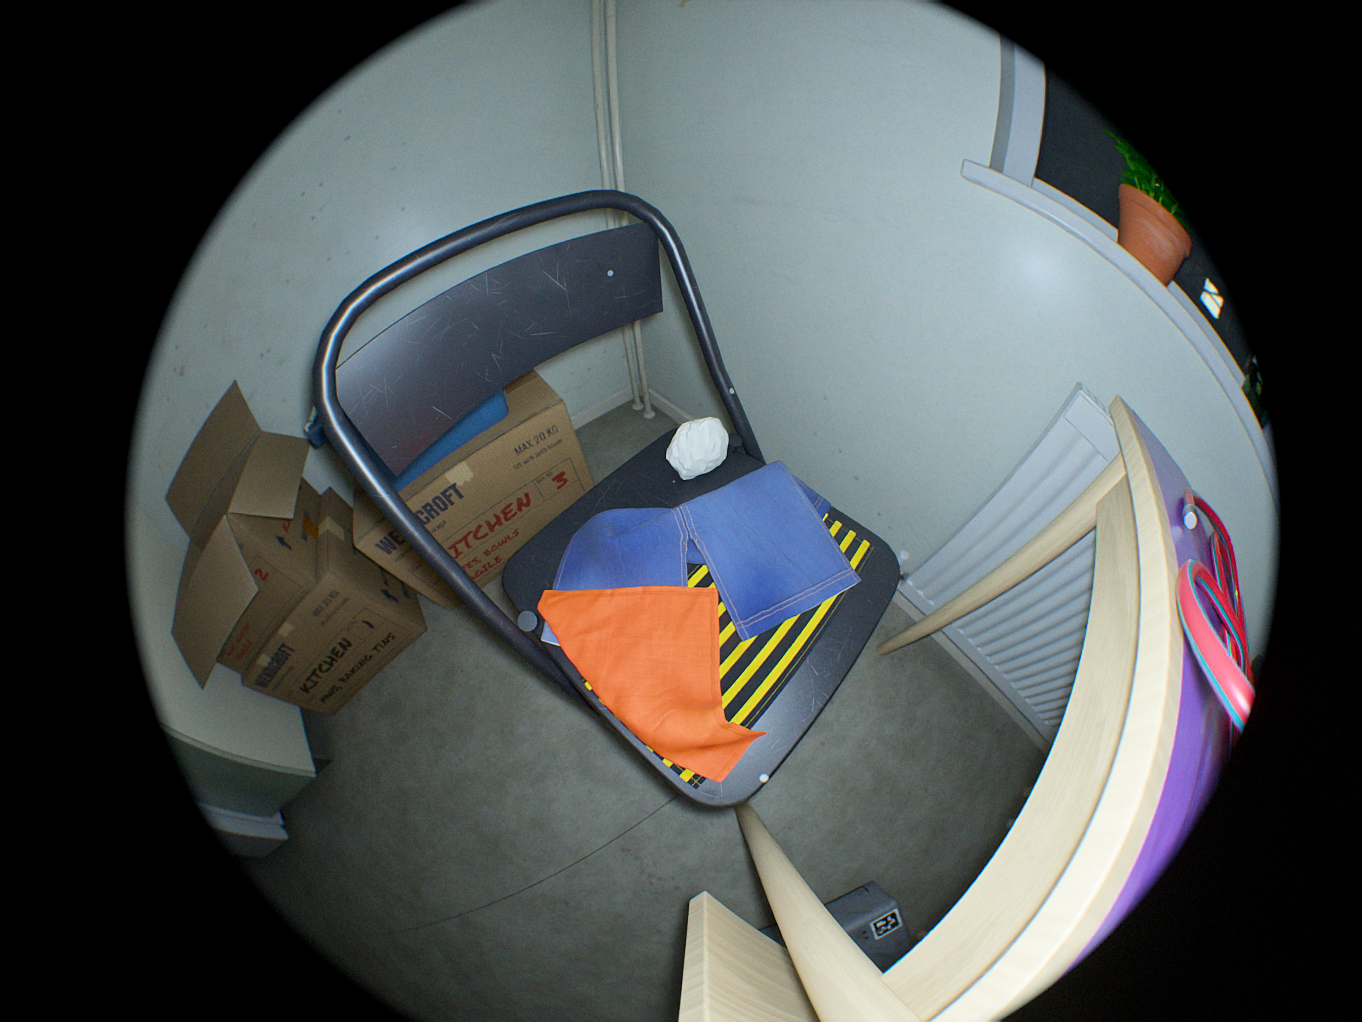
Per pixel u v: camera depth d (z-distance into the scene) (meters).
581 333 0.330
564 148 0.451
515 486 0.714
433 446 0.536
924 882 0.396
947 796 0.521
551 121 0.365
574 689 0.353
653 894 0.443
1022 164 0.133
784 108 0.253
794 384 0.690
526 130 0.353
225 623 0.168
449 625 0.768
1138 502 0.098
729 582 0.347
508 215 0.180
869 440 0.624
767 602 0.336
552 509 0.848
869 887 0.389
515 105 0.275
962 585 0.531
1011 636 0.474
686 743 0.243
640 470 0.450
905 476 0.600
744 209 0.469
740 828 0.537
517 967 0.245
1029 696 0.468
